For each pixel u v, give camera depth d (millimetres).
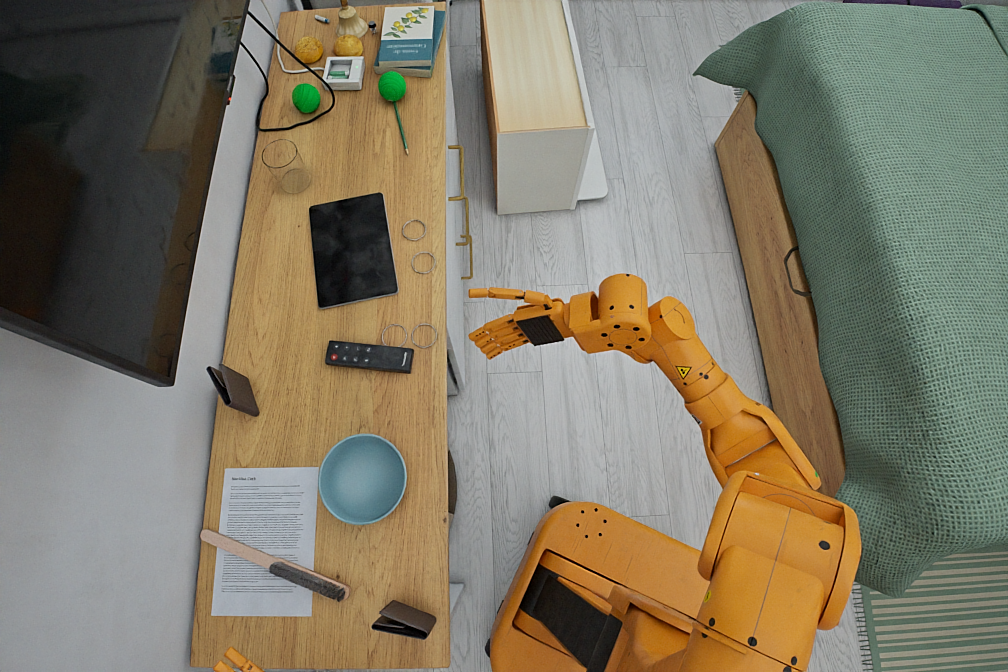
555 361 1771
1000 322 1070
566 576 1189
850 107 1270
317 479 896
